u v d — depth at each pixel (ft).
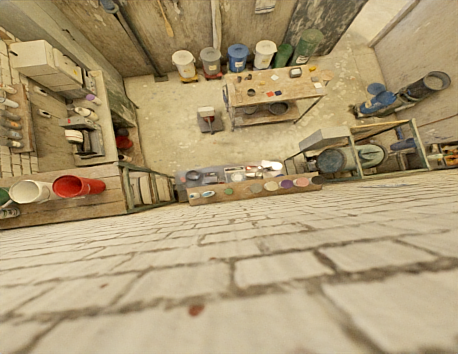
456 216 0.768
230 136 8.955
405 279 0.380
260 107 8.339
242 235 0.899
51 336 0.343
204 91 9.192
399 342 0.244
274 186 3.304
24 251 1.190
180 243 0.896
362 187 2.931
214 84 9.226
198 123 9.030
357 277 0.410
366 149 5.032
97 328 0.349
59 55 4.933
